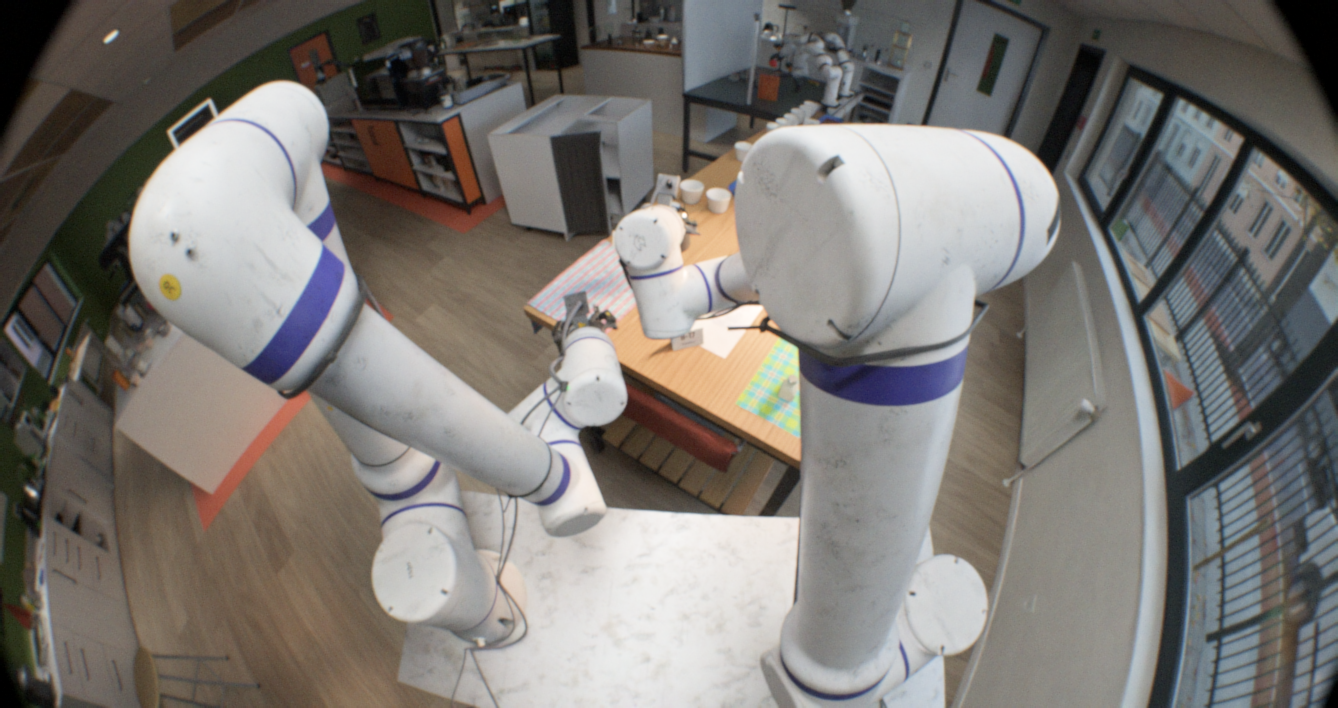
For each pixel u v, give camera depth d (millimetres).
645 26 4465
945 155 168
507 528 849
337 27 4789
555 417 652
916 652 473
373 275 2730
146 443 1148
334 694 1214
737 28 2865
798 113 1902
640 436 1714
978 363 2254
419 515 586
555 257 2733
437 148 2688
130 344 1259
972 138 186
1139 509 814
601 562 816
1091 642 753
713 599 775
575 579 794
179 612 1199
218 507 1631
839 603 335
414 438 343
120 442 1781
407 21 6019
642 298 729
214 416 1590
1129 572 741
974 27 2821
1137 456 919
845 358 202
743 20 2854
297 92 220
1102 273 1510
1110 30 1268
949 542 1660
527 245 2823
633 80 3608
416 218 3153
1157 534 720
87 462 1231
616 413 662
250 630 1284
